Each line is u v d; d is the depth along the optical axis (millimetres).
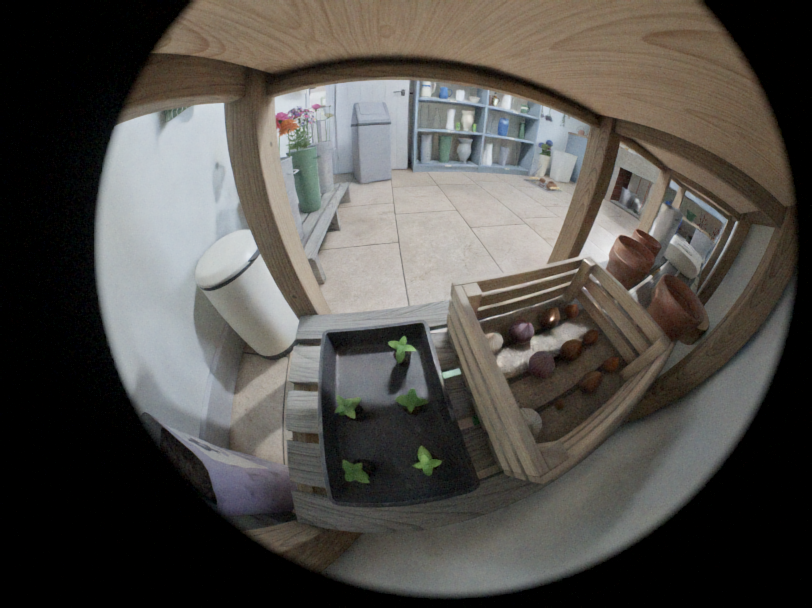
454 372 512
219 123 292
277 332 418
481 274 894
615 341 309
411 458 174
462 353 292
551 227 1371
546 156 2755
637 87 107
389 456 171
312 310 364
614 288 327
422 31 123
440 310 427
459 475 154
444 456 181
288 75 163
